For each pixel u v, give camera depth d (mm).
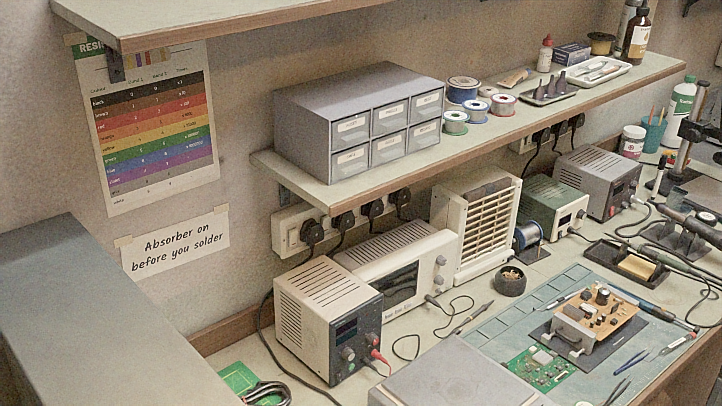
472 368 1172
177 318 1225
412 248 1363
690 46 2218
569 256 1612
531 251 1615
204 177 1135
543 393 1225
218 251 1224
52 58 894
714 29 2290
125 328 780
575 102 1423
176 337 769
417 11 1311
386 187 1094
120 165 1023
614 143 2090
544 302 1450
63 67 908
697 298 1485
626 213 1792
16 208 945
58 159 956
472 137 1258
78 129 957
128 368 726
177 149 1078
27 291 833
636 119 2171
